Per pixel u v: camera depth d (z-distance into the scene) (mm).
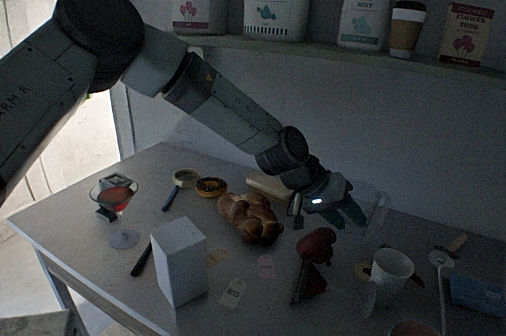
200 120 429
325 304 586
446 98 718
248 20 716
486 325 530
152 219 801
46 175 2095
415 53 711
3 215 1828
